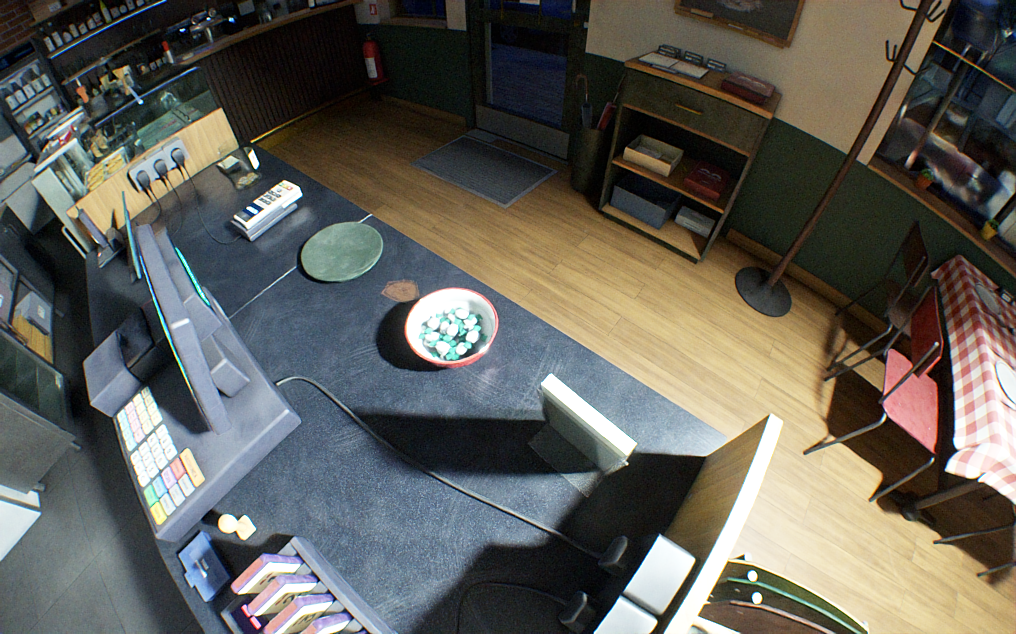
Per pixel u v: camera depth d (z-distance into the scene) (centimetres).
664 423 52.8
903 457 124.2
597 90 207.2
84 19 180.0
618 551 31.0
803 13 106.6
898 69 78.3
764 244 199.9
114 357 45.8
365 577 39.7
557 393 33.0
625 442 30.0
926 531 99.2
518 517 44.8
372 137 295.1
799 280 195.0
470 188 241.9
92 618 75.4
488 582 39.7
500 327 63.5
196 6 276.0
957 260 109.1
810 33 110.7
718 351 166.3
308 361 59.0
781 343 168.4
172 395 48.3
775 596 40.8
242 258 74.8
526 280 192.7
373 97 351.8
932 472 116.0
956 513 99.6
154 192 92.5
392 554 41.8
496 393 56.1
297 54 262.5
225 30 325.6
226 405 48.0
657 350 167.1
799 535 112.0
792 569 104.2
